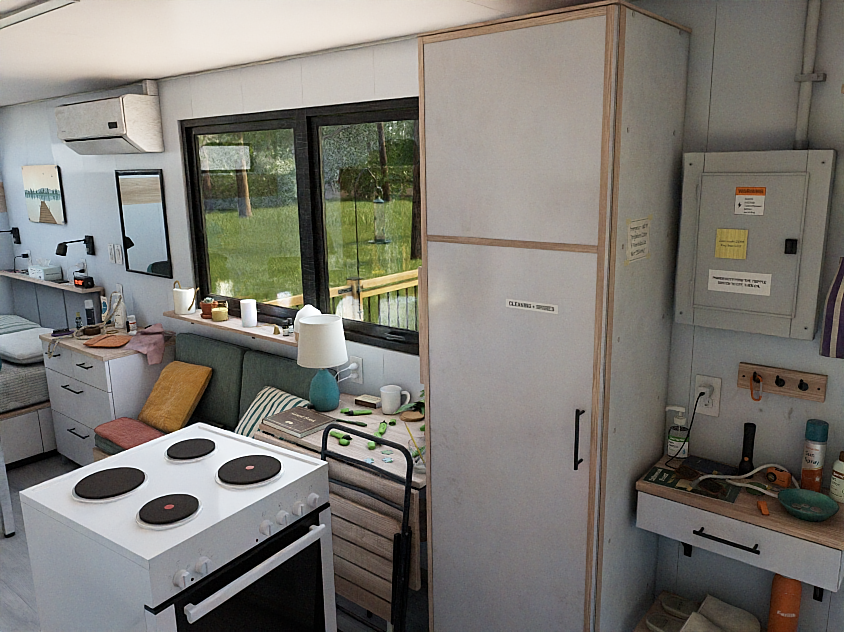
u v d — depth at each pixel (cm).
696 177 175.8
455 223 179.1
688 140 183.6
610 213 153.4
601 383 161.2
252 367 317.4
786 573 161.5
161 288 374.9
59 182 432.1
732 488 177.0
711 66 176.7
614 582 184.1
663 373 194.6
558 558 177.3
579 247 157.3
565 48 151.1
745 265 171.7
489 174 169.7
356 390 287.3
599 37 145.8
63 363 369.5
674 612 199.3
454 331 185.9
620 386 170.3
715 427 192.9
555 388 168.6
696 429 196.5
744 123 174.1
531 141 160.6
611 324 160.3
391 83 245.5
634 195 162.4
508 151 165.1
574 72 150.8
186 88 326.4
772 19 166.0
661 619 195.9
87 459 372.1
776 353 179.1
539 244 163.9
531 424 175.1
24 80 334.6
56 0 174.7
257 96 294.1
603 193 151.2
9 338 418.3
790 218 163.4
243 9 192.2
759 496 172.2
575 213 156.7
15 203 483.0
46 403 399.8
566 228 158.9
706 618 193.3
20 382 387.4
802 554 158.4
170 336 366.3
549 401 170.4
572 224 157.7
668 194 180.2
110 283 412.3
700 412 194.3
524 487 180.2
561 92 153.6
